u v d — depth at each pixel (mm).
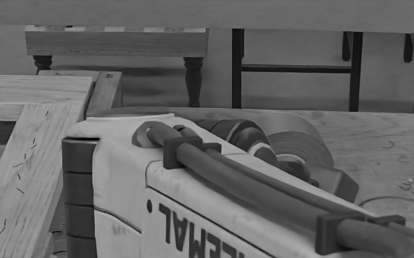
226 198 290
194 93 2762
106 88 1001
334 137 1021
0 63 3052
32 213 816
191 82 2740
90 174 363
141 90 2899
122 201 343
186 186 304
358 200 930
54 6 1069
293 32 3197
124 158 339
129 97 2866
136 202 333
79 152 365
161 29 2670
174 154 318
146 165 326
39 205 825
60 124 931
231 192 285
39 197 834
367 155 993
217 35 3185
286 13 1053
